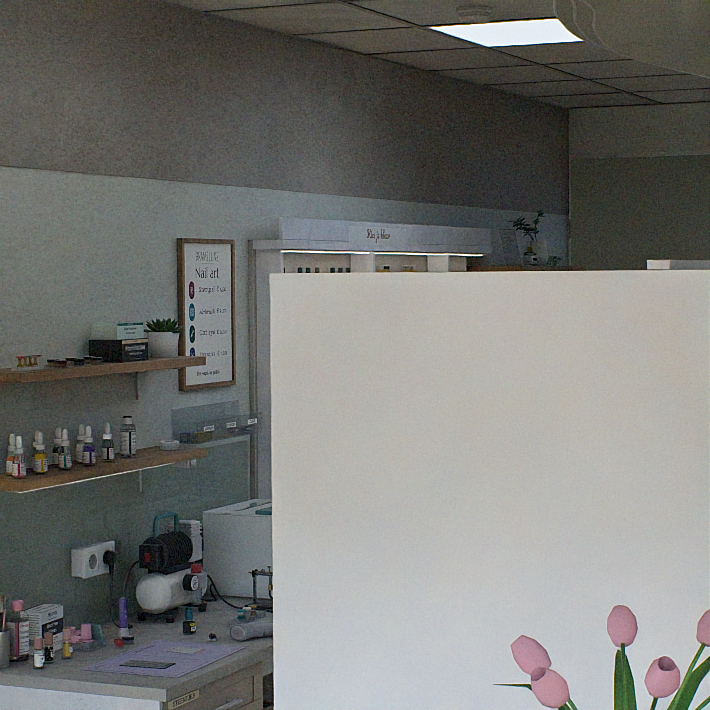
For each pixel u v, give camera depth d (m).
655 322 2.826
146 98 5.211
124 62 5.101
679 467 2.821
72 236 4.878
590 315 2.866
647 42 4.946
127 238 5.133
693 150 8.560
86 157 4.929
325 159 6.305
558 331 2.887
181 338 5.389
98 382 5.003
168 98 5.324
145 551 5.011
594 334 2.865
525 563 2.925
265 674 4.768
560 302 2.884
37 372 4.435
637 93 8.134
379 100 6.724
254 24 5.799
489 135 7.796
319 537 3.065
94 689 4.298
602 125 8.734
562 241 8.745
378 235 6.421
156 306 5.282
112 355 4.858
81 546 4.909
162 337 5.099
